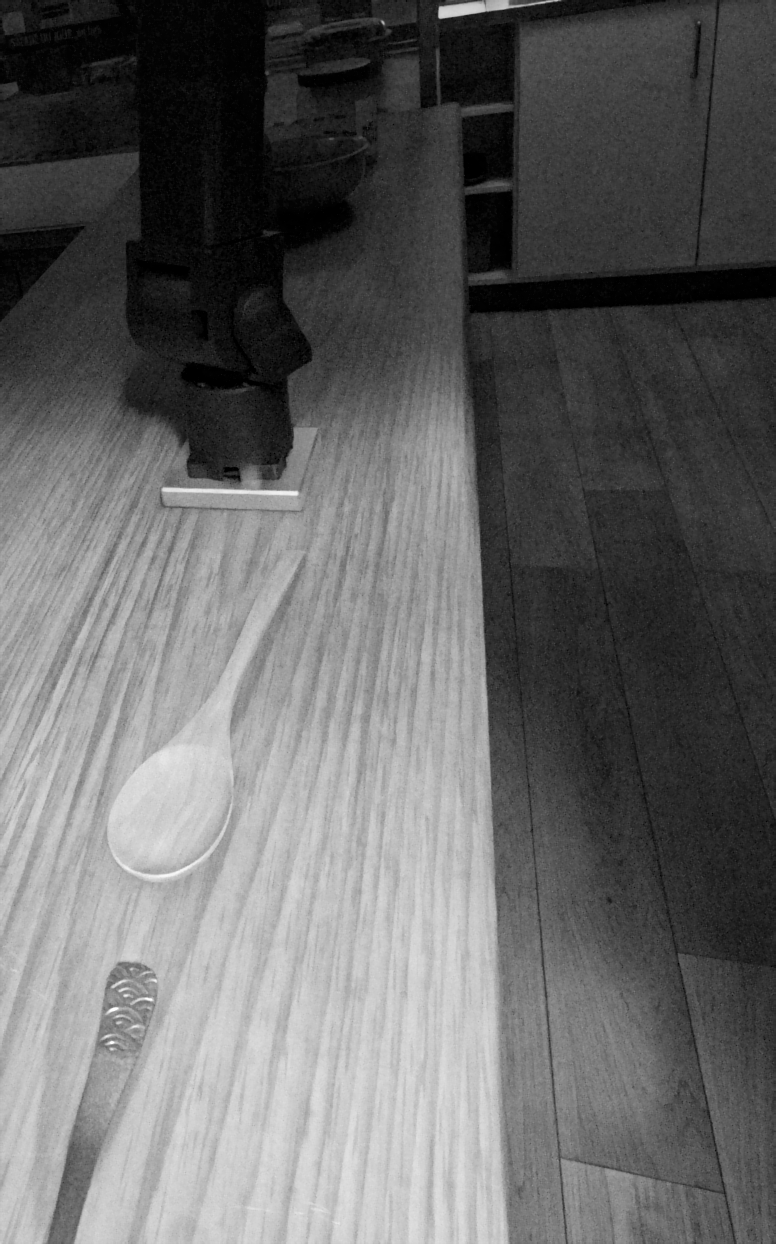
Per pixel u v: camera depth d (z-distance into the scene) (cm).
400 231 100.1
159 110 55.0
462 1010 33.7
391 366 75.2
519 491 244.8
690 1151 121.6
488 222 326.9
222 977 36.3
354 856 39.5
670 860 154.5
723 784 164.1
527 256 319.7
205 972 36.5
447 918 36.6
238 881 39.6
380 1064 32.7
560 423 267.7
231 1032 34.5
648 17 282.0
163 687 49.9
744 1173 118.6
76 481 69.2
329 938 36.8
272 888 39.0
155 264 59.2
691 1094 126.8
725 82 283.0
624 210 305.2
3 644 55.2
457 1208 28.9
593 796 166.9
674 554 214.5
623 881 153.0
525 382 290.2
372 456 64.8
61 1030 35.7
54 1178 31.6
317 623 51.8
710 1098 125.9
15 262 176.0
